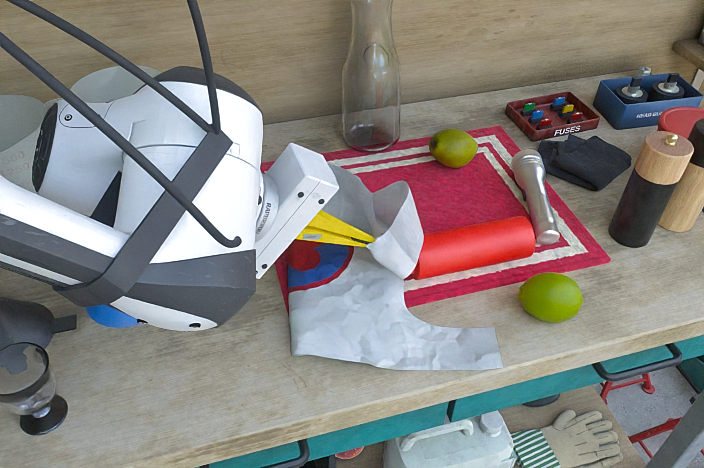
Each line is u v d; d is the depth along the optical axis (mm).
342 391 663
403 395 663
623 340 721
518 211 876
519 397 863
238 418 639
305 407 649
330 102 1049
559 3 1046
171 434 625
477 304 755
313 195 567
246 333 718
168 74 415
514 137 1019
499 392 835
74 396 655
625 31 1126
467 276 783
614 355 740
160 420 636
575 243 830
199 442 619
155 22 876
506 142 1001
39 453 608
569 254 814
